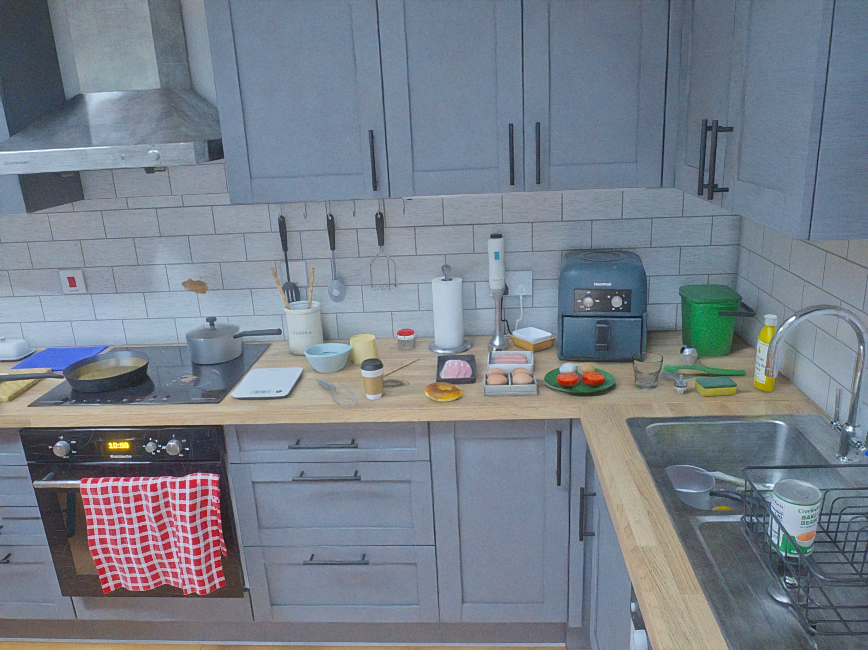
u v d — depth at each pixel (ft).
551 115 6.324
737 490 5.701
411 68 6.266
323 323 8.165
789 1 3.915
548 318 7.992
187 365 7.544
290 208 7.764
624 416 5.869
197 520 6.451
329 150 6.533
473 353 7.538
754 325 7.236
